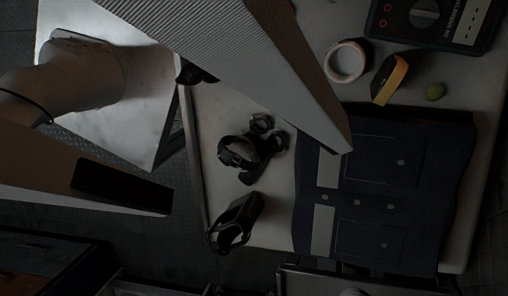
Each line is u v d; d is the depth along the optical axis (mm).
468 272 632
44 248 2007
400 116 506
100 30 788
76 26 802
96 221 2087
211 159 657
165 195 111
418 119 483
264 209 668
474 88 487
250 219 588
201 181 676
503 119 520
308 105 57
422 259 540
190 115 616
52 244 2039
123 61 803
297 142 532
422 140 471
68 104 690
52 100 646
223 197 684
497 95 483
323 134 67
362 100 537
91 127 907
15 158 82
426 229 517
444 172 479
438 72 492
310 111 59
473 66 477
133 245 2079
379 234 544
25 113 612
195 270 2015
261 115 588
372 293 712
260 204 640
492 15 420
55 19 810
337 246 576
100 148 1852
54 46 756
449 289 676
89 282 1985
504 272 487
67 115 914
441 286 685
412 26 448
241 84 50
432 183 487
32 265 1870
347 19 498
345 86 536
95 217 2076
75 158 94
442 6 430
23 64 1774
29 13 1645
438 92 481
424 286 686
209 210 707
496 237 521
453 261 601
